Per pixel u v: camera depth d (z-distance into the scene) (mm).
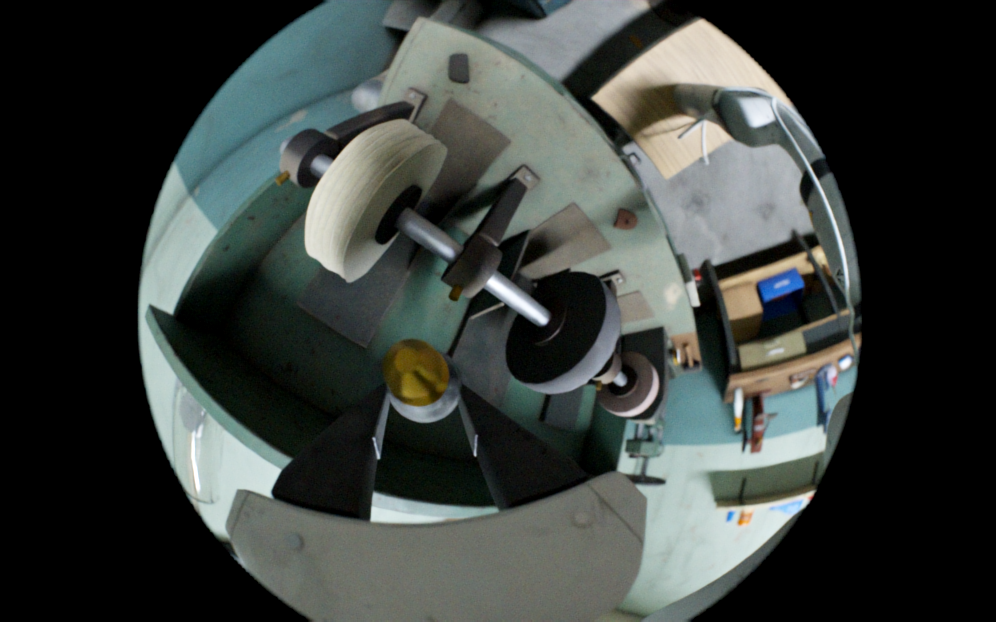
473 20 246
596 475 506
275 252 233
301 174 131
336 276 290
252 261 184
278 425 117
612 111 308
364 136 103
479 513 175
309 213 111
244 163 184
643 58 139
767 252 581
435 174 230
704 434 813
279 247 238
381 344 339
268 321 215
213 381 64
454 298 224
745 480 366
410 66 160
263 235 185
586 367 229
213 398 52
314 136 114
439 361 73
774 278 510
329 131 136
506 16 230
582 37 268
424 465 259
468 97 217
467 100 222
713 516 389
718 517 354
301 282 265
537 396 528
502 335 473
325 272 278
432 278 428
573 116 210
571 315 275
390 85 191
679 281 392
